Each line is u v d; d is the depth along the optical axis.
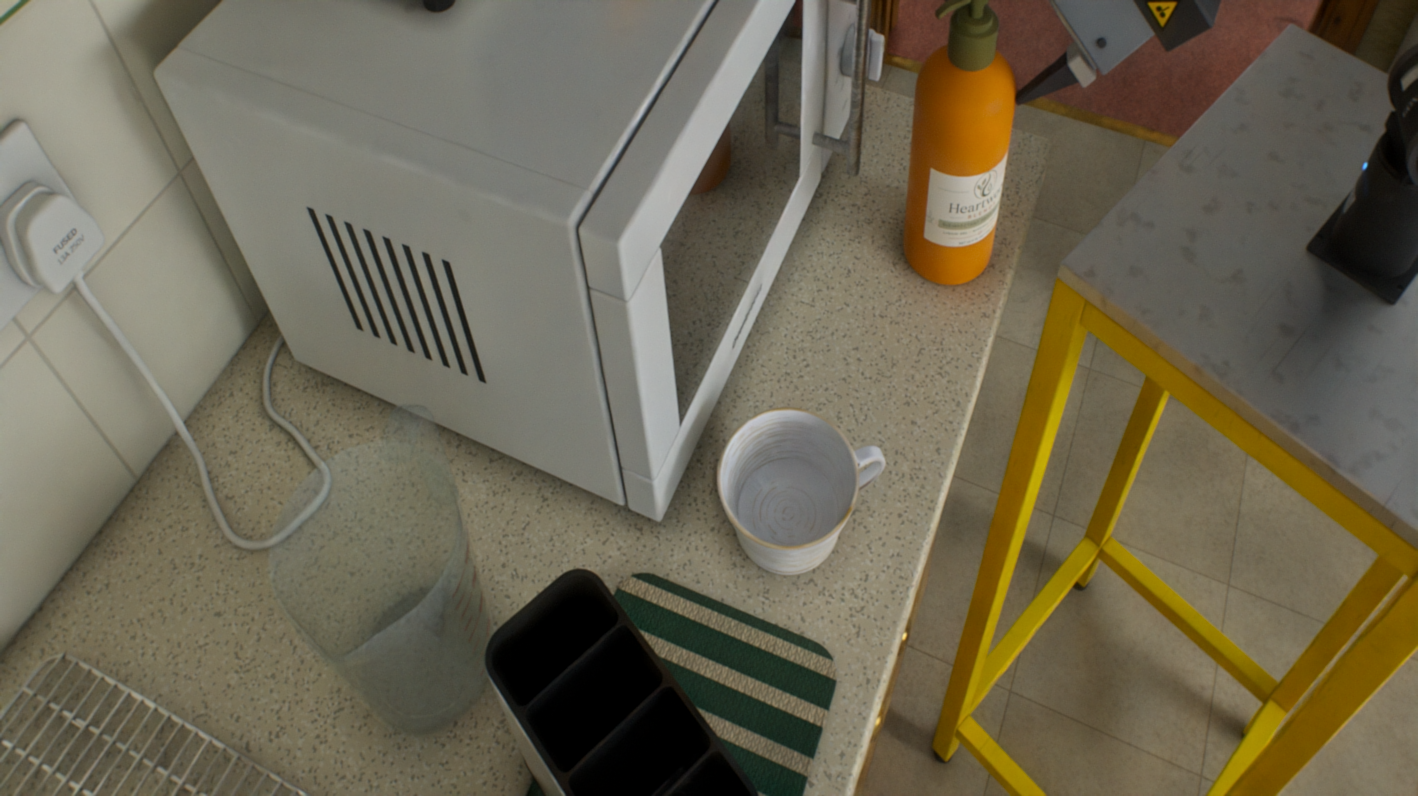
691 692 0.723
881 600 0.758
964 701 1.444
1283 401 0.795
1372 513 0.757
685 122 0.631
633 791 0.640
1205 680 1.670
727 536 0.791
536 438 0.778
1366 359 0.813
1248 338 0.828
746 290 0.837
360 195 0.664
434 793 0.697
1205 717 1.639
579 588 0.637
